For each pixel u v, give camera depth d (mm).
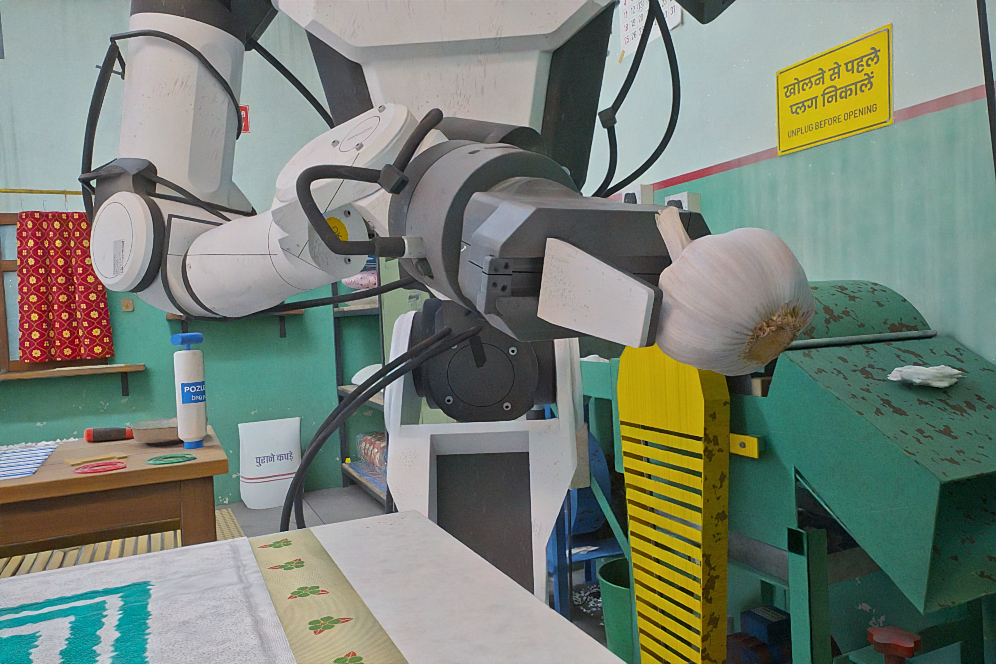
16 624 272
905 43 1461
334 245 348
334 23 541
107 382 3671
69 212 3479
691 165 2048
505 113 562
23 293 3428
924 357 1216
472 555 328
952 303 1403
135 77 597
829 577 1177
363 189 428
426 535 361
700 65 1994
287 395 4036
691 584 1233
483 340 641
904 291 1489
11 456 1433
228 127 626
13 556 1640
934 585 997
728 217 1927
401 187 381
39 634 262
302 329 4066
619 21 2321
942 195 1409
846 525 1050
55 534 1220
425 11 536
